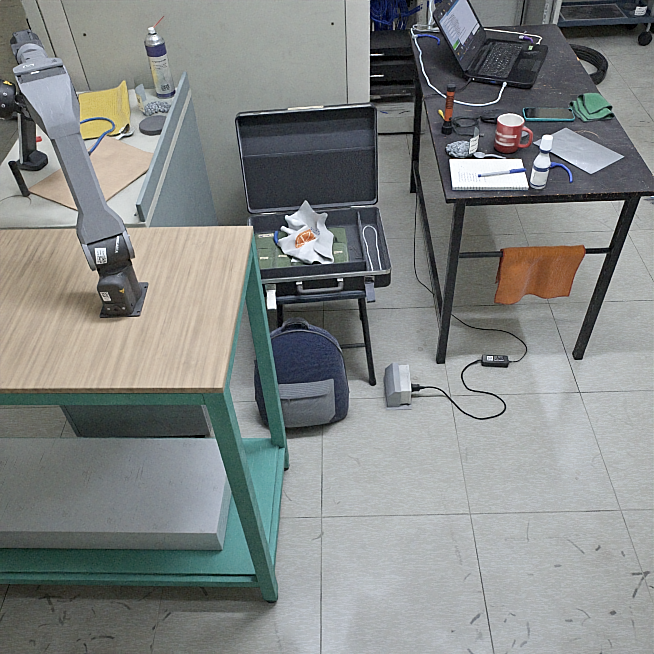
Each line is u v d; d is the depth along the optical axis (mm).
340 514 1956
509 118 1938
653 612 1719
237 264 1323
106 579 1705
